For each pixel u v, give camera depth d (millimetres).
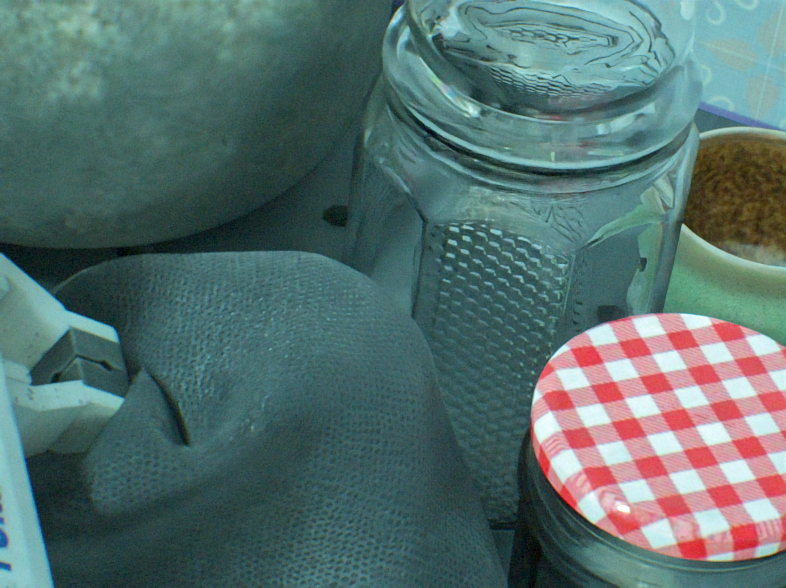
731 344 625
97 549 543
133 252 799
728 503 577
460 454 611
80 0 679
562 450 583
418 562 574
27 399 519
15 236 732
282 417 544
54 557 538
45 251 783
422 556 576
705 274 735
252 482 554
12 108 687
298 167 760
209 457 531
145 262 588
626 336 621
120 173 708
